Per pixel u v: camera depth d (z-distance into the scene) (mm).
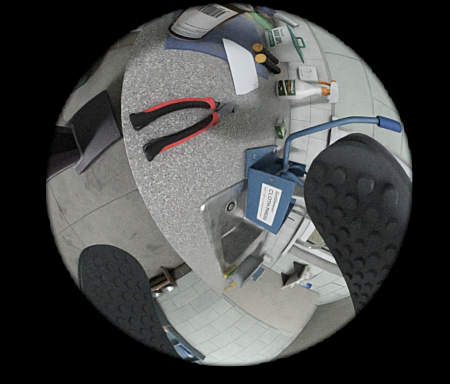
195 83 111
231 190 256
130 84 52
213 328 498
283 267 838
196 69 98
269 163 350
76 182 248
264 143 305
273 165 356
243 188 295
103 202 512
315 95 273
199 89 120
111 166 527
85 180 334
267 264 1008
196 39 53
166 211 156
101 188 483
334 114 258
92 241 372
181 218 182
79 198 285
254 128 247
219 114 151
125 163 622
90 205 394
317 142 375
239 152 237
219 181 223
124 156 598
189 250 223
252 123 235
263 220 291
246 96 189
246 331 444
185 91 109
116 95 316
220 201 243
